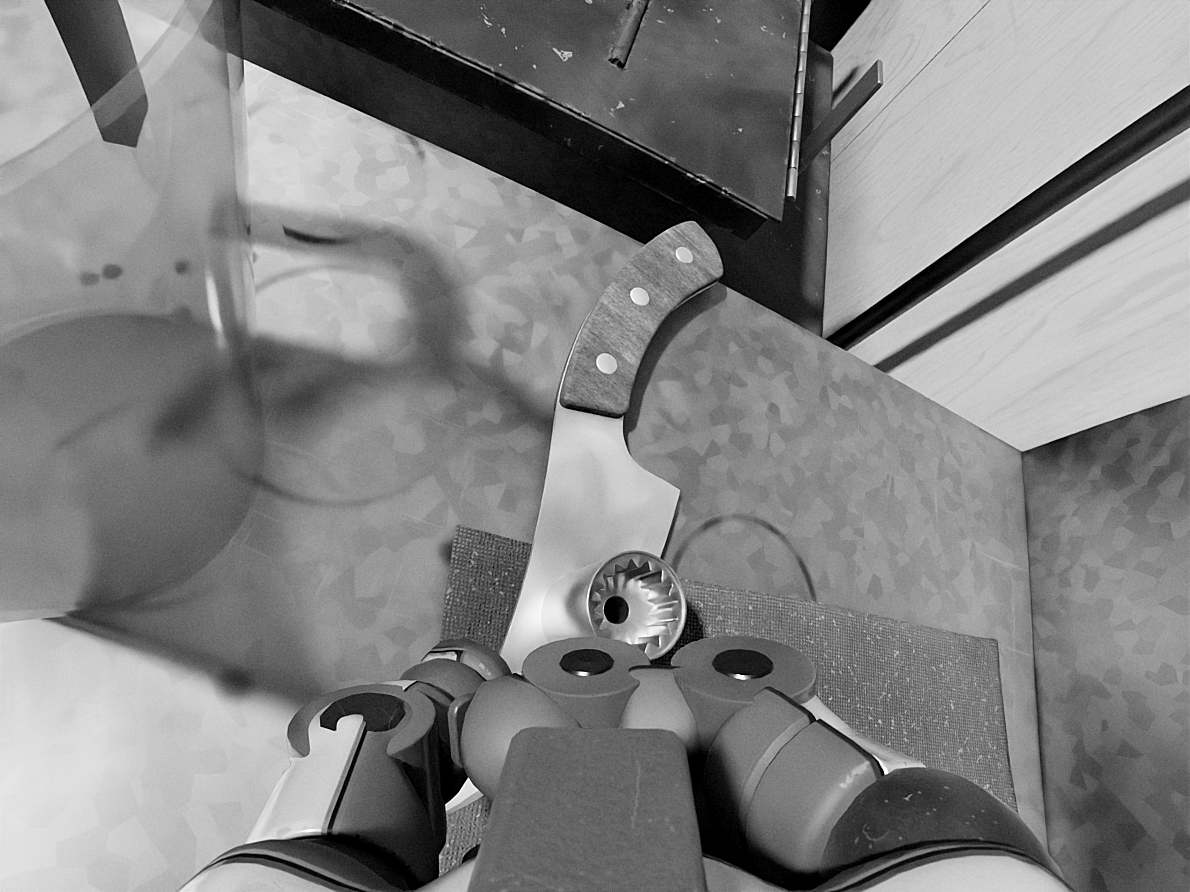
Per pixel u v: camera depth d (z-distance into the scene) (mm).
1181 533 258
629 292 260
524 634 206
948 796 64
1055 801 264
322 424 212
